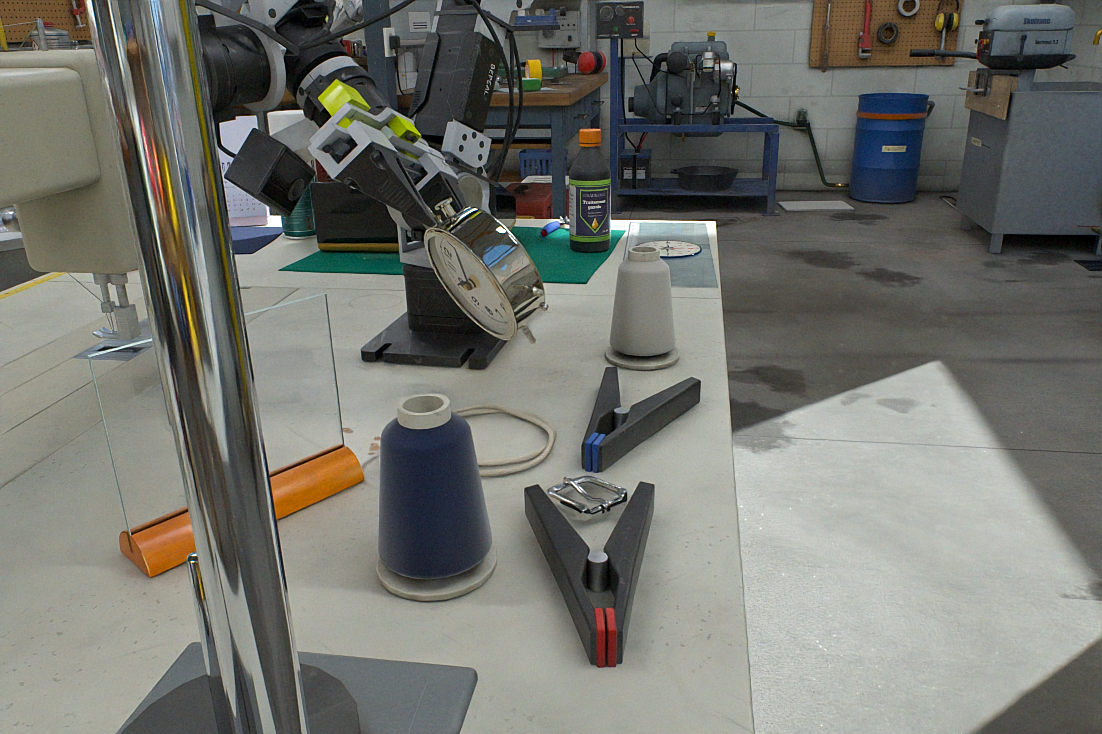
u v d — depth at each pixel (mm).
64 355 873
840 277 3799
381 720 280
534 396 752
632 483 607
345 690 286
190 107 124
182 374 136
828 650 1559
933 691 1459
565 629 462
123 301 863
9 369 839
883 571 1778
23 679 434
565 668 434
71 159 740
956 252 4159
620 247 1245
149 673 437
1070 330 3104
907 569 1782
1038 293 3523
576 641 453
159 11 118
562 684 423
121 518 577
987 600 1683
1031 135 3889
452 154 812
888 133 5120
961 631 1600
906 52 5320
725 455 643
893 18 5264
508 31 845
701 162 5770
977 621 1625
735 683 422
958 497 2045
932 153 5526
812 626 1621
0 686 430
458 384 781
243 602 152
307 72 683
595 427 642
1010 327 3147
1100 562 1791
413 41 4780
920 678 1488
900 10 5190
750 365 2853
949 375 2739
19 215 807
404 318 924
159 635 464
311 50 676
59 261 816
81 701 419
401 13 4663
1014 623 1618
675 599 484
